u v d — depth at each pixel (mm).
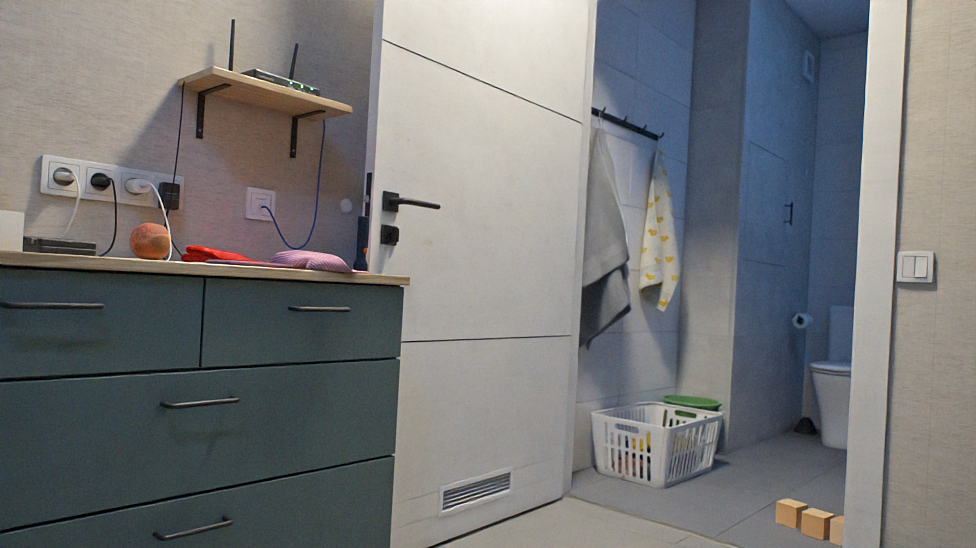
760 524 2355
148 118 1547
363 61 1995
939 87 1764
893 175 1817
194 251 1489
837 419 3658
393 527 1849
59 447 1070
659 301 3285
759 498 2665
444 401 1988
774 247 3812
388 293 1564
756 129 3542
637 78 3190
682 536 2194
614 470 2883
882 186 1834
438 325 1956
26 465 1038
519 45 2200
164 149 1576
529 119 2258
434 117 1911
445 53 1935
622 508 2448
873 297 1838
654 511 2434
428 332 1925
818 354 4249
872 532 1817
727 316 3435
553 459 2449
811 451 3571
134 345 1149
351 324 1488
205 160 1650
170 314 1192
